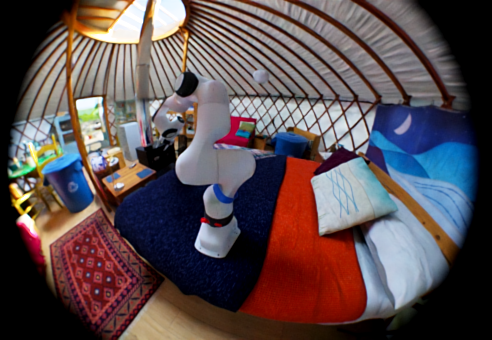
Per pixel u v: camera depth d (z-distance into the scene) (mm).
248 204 689
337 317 150
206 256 385
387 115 711
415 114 376
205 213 440
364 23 299
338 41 633
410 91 404
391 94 642
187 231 479
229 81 3239
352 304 160
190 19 1147
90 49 708
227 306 249
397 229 244
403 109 495
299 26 722
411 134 433
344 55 756
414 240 157
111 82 1963
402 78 396
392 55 330
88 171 701
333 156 911
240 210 642
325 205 572
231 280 308
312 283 279
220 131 355
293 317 197
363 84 913
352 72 891
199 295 284
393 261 168
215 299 267
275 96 3159
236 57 2072
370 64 586
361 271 259
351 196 478
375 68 577
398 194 487
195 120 3186
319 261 362
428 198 241
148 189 691
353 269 283
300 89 2224
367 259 301
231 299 257
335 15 397
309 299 227
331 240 453
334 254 379
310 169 1160
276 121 3390
